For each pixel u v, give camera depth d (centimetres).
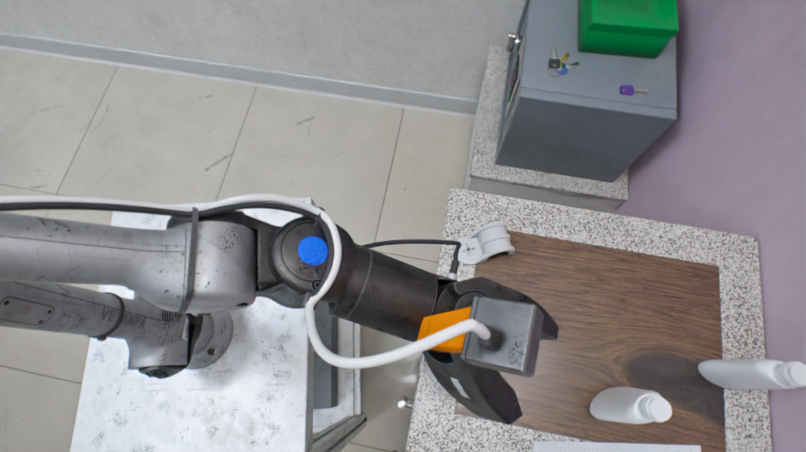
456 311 31.4
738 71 75.0
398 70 153.2
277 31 146.0
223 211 31.3
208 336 62.7
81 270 27.1
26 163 167.1
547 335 41.5
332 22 137.4
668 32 82.4
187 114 172.4
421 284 37.7
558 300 60.8
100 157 167.1
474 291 38.9
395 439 132.8
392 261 38.0
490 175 114.6
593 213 65.1
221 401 62.8
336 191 160.1
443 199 158.0
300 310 66.8
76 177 164.6
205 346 63.2
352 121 169.5
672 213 89.0
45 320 38.3
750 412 55.8
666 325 59.4
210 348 63.9
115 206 27.4
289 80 169.8
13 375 141.6
